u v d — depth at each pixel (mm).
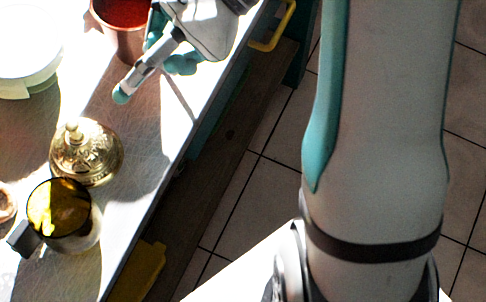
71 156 737
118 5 798
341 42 320
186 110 821
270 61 1574
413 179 354
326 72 350
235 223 1694
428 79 325
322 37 354
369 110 333
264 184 1733
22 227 700
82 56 830
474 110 1865
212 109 942
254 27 905
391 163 350
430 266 449
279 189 1733
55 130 796
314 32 1888
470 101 1873
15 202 752
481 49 1931
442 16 306
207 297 587
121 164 790
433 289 447
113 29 731
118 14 810
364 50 314
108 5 784
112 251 760
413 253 385
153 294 1382
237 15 669
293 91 1823
